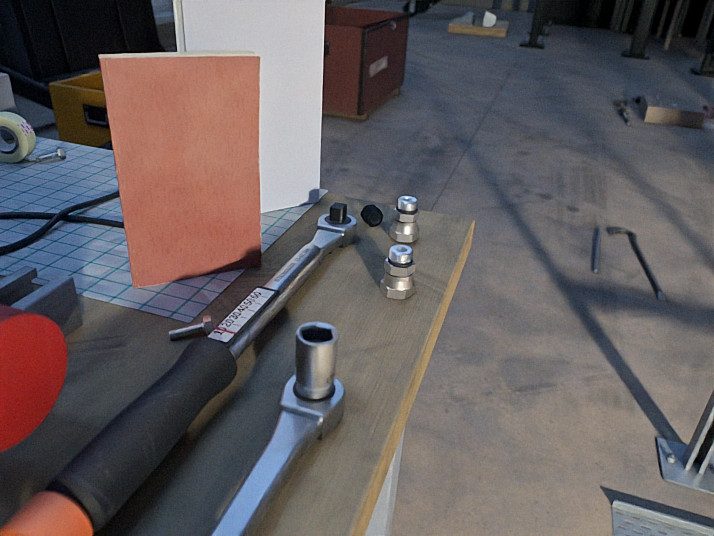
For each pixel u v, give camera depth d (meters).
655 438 1.611
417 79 5.520
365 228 0.607
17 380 0.277
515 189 3.185
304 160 0.622
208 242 0.491
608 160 3.715
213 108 0.441
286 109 0.584
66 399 0.368
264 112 0.573
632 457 1.546
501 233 2.691
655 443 1.595
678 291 2.320
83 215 0.593
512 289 2.259
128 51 3.355
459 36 8.139
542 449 1.550
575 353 1.926
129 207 0.448
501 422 1.628
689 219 2.958
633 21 9.601
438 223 0.628
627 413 1.691
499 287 2.267
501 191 3.148
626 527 1.356
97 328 0.433
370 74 4.102
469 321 2.051
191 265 0.493
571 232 2.744
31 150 0.706
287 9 0.541
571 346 1.958
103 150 0.761
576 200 3.096
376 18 4.890
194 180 0.461
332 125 4.044
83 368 0.394
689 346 1.999
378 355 0.424
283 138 0.597
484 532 1.323
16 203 0.608
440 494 1.405
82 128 2.857
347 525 0.301
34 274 0.423
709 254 2.624
